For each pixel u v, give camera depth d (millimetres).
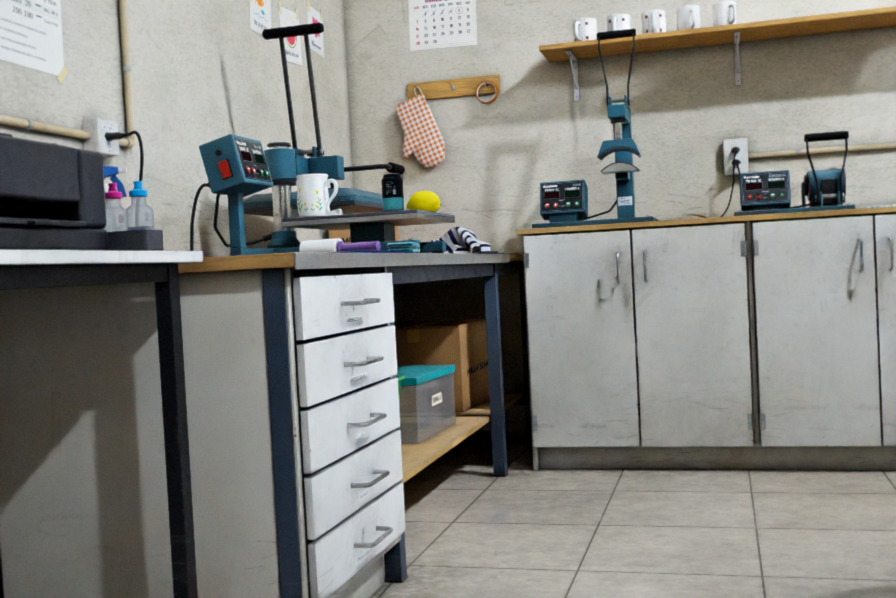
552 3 3896
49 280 1366
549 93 3915
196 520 1781
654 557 2348
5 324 1870
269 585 1749
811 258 3123
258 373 1736
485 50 3975
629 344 3285
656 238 3247
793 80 3674
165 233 2731
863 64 3609
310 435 1739
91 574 1845
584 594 2112
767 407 3178
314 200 2734
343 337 1909
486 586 2198
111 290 1807
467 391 3514
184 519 1671
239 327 1742
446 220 2855
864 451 3156
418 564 2389
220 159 2458
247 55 3257
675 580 2173
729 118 3740
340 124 4039
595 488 3095
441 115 4035
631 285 3275
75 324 1830
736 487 3012
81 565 1850
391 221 2693
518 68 3943
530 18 3922
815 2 3642
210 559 1777
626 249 3274
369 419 2029
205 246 2940
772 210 3292
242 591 1763
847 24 3512
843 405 3118
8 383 1874
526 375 3908
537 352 3368
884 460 3141
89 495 1838
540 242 3349
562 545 2488
